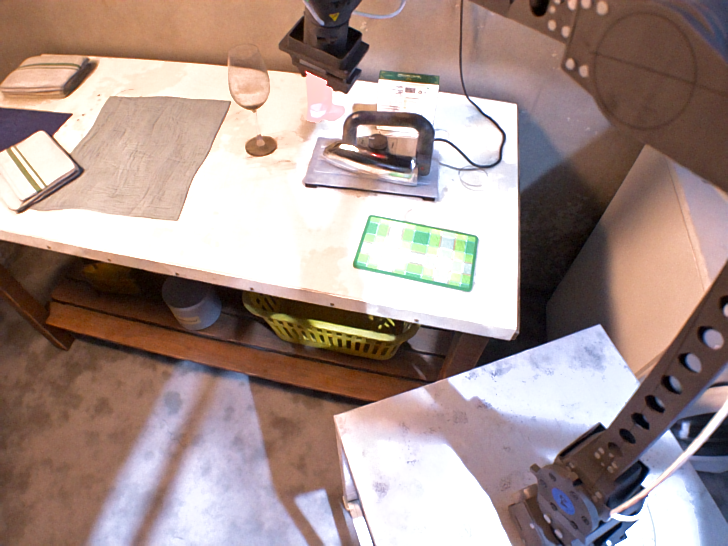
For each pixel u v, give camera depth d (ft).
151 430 4.564
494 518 1.776
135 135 3.316
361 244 2.720
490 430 1.993
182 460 4.402
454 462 1.909
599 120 3.694
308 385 4.311
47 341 5.111
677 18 0.557
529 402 2.072
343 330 3.791
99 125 3.390
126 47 4.022
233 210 2.878
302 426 4.657
